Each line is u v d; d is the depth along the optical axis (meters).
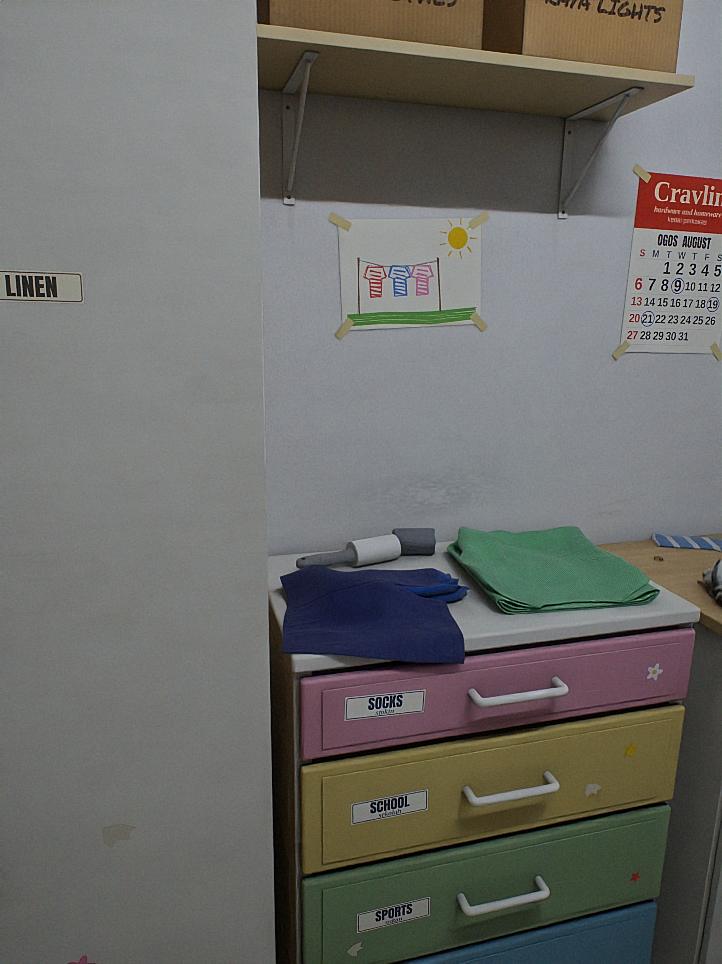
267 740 0.918
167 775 0.891
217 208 0.751
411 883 1.174
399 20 1.079
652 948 1.508
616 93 1.252
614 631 1.179
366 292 1.389
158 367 0.772
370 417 1.455
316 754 1.069
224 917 0.964
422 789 1.135
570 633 1.155
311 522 1.474
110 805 0.879
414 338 1.440
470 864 1.200
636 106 1.330
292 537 1.470
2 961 0.889
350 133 1.313
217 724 0.893
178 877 0.930
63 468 0.770
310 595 1.189
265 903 0.977
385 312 1.409
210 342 0.781
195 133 0.728
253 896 0.969
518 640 1.130
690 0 1.430
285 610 1.187
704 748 1.325
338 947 1.164
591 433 1.607
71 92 0.690
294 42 1.029
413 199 1.373
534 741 1.177
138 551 0.814
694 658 1.339
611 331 1.559
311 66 1.131
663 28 1.195
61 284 0.727
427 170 1.368
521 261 1.464
